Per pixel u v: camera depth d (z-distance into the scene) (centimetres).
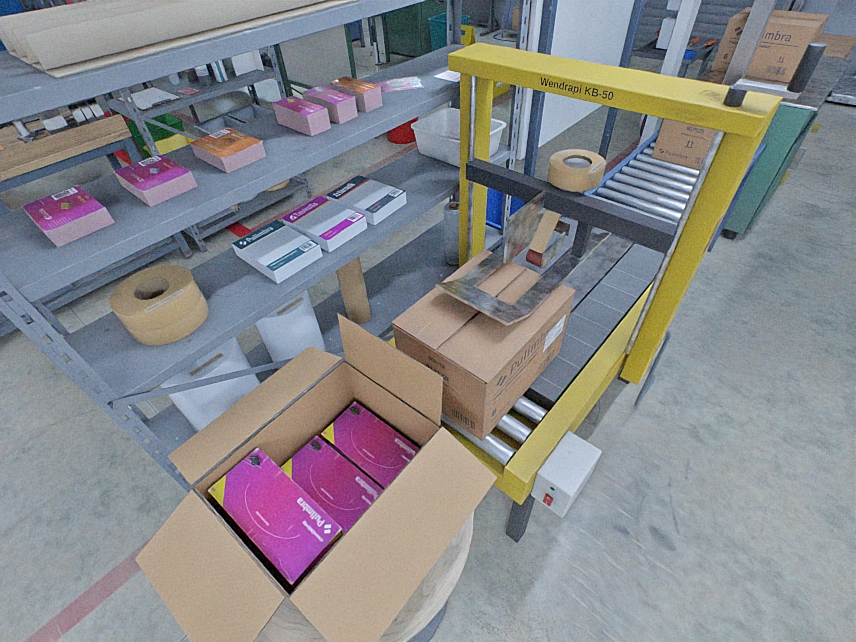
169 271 105.9
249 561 75.3
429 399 89.2
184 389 102.7
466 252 162.5
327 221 128.3
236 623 71.3
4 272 74.1
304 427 104.8
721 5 474.5
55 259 76.1
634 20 222.3
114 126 223.1
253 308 109.6
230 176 94.5
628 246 172.4
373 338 91.0
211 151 96.0
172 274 105.0
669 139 211.4
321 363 106.3
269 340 132.1
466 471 87.5
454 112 167.7
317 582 72.6
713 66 251.6
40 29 68.2
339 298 167.8
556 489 110.5
